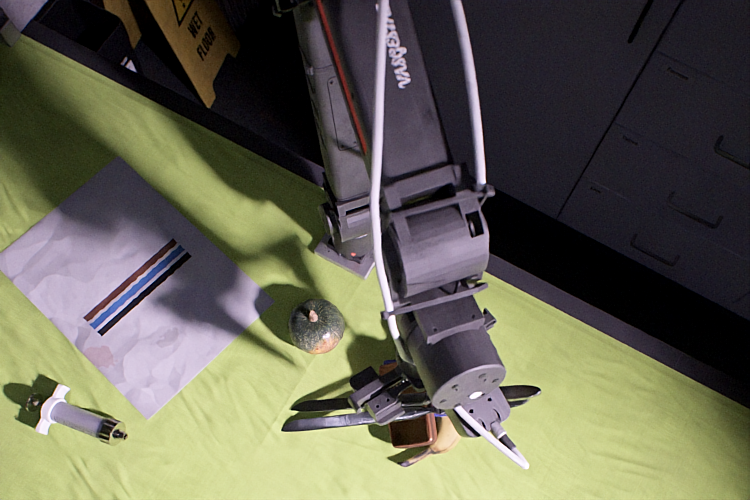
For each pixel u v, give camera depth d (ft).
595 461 2.303
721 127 3.666
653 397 2.356
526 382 2.368
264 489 2.281
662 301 5.485
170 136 2.597
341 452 2.310
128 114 2.619
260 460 2.304
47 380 2.370
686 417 2.339
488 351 1.324
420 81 1.146
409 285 1.223
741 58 3.234
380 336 2.408
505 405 1.579
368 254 2.447
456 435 2.230
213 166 2.566
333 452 2.310
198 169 2.563
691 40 3.293
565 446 2.315
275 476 2.291
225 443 2.318
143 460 2.304
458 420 1.559
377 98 1.078
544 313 2.428
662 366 2.382
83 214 2.515
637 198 4.582
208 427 2.331
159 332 2.407
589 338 2.406
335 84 1.584
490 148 4.977
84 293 2.442
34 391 2.361
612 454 2.309
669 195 4.324
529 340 2.404
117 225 2.504
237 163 2.569
